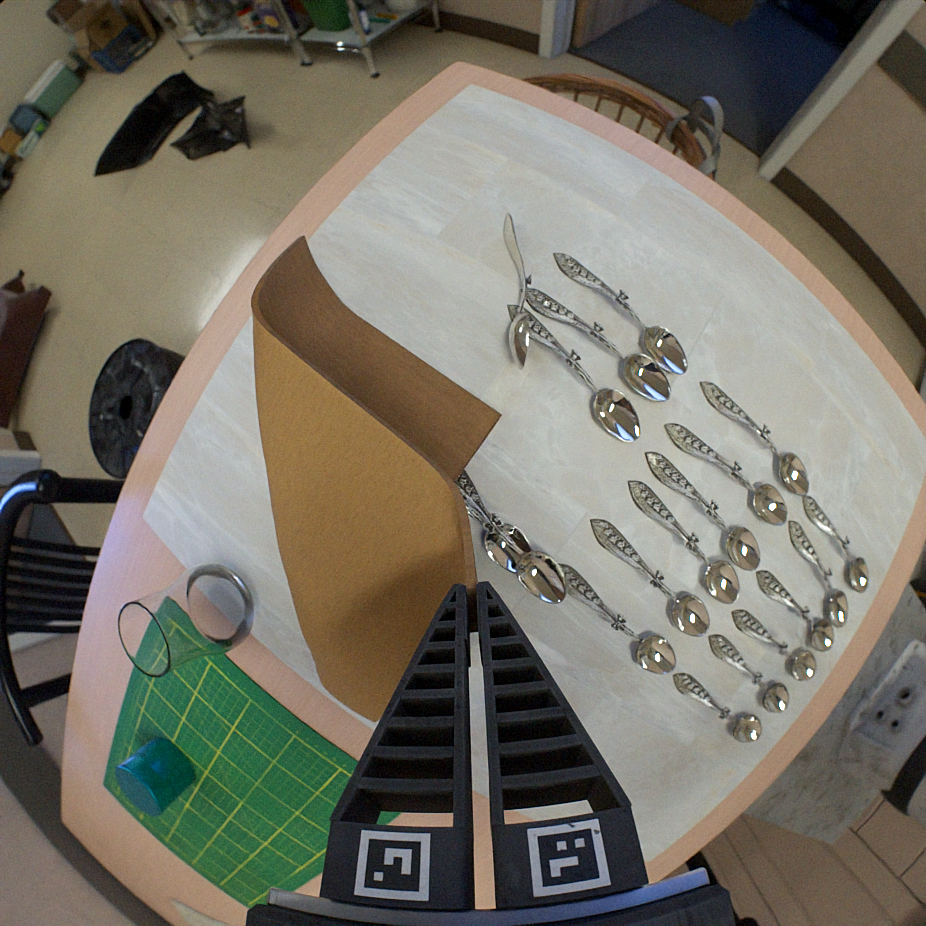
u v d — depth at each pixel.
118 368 0.826
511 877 0.059
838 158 0.621
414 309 0.264
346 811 0.077
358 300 0.267
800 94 0.871
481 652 0.140
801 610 0.227
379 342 0.261
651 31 0.935
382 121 0.271
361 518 0.203
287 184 1.049
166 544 0.281
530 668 0.122
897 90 0.285
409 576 0.217
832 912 0.247
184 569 0.282
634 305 0.251
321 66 1.055
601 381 0.253
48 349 1.161
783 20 0.845
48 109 1.209
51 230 1.201
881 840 0.290
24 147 1.239
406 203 0.265
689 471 0.247
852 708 0.299
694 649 0.245
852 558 0.232
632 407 0.244
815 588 0.236
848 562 0.232
